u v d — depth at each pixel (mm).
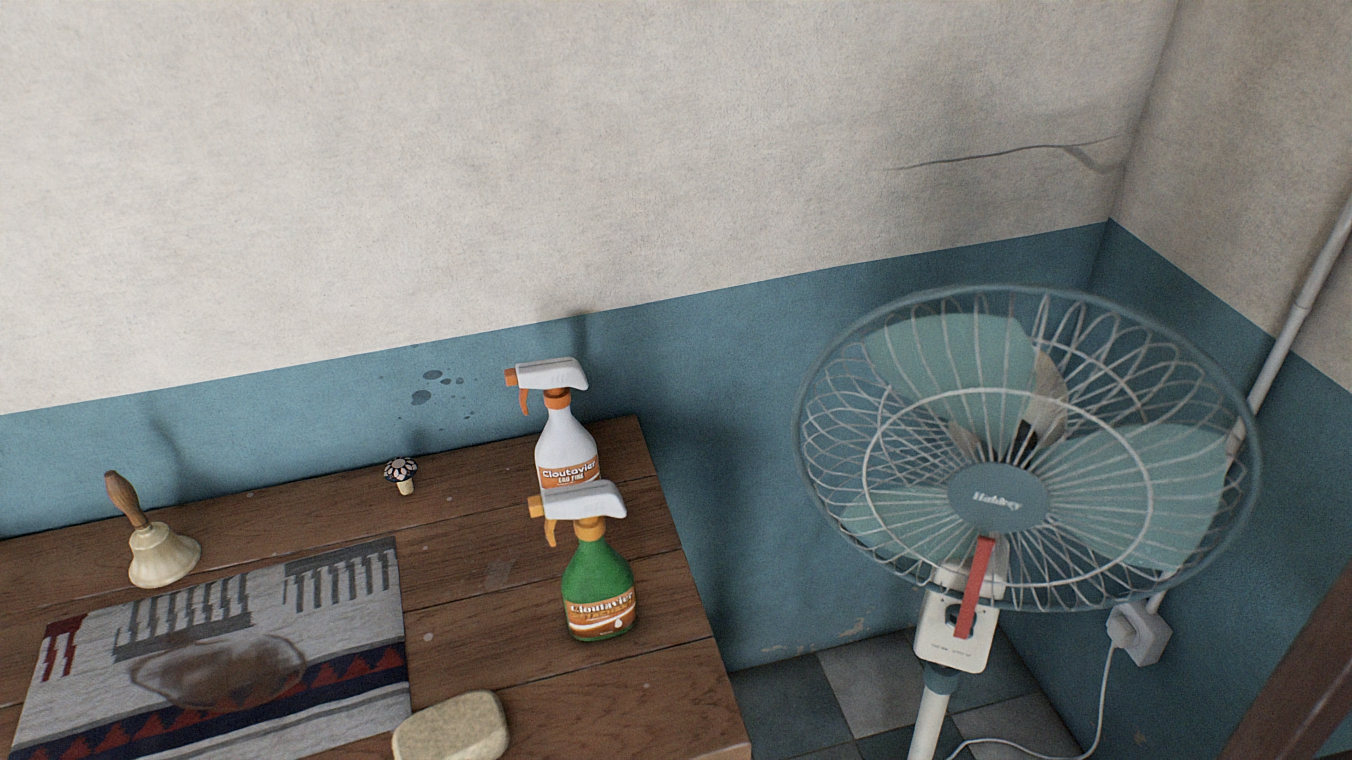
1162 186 1233
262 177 994
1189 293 1221
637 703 964
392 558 1129
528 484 1228
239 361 1125
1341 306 1013
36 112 902
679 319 1258
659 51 1017
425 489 1229
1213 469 790
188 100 928
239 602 1086
